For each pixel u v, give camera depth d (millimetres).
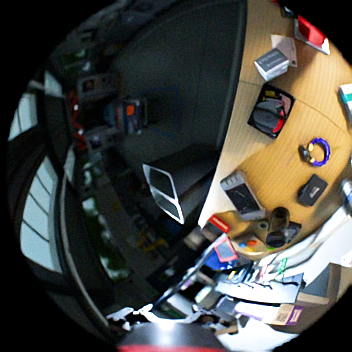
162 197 1309
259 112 246
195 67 973
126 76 2007
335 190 148
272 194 343
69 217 1741
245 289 218
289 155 253
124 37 858
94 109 4198
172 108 1559
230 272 912
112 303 575
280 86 176
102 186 3939
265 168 328
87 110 4003
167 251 2597
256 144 317
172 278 2071
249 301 170
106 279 1349
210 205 612
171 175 725
